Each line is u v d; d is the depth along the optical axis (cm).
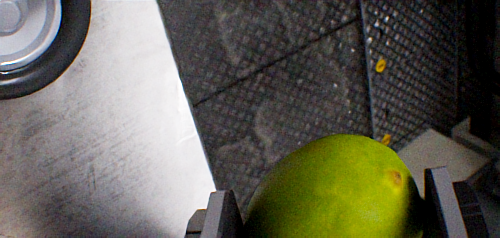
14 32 17.8
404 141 197.3
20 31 18.1
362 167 16.1
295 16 145.5
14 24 17.3
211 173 30.6
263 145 157.3
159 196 29.1
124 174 27.3
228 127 147.3
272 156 161.1
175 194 29.6
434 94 197.2
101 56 24.1
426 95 194.4
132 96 25.8
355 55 164.6
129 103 25.9
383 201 15.6
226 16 133.3
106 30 23.8
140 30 24.7
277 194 16.7
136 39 24.8
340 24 156.1
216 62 137.0
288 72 151.9
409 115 193.0
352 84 168.9
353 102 172.4
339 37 157.8
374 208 15.4
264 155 159.1
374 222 15.3
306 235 15.5
